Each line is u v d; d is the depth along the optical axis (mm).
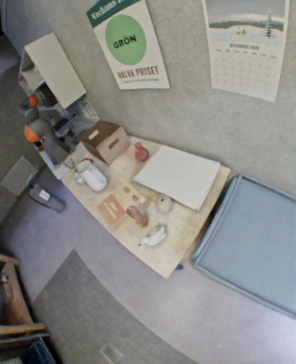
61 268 1518
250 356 508
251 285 371
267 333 583
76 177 1006
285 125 359
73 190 991
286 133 376
